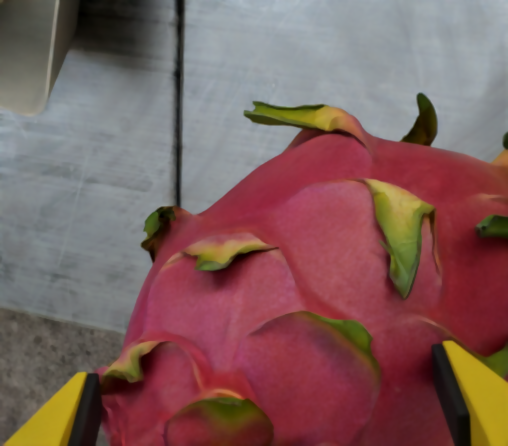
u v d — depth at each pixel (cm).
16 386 177.2
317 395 23.3
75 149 50.9
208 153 48.6
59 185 51.7
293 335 23.4
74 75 50.0
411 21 44.1
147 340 24.2
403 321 24.2
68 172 51.3
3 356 176.7
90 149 50.6
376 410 23.9
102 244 51.6
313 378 23.4
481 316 25.5
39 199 52.2
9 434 180.1
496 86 43.6
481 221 25.5
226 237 24.9
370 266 24.5
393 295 24.3
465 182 27.0
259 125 47.5
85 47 49.5
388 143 27.8
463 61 43.8
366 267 24.5
